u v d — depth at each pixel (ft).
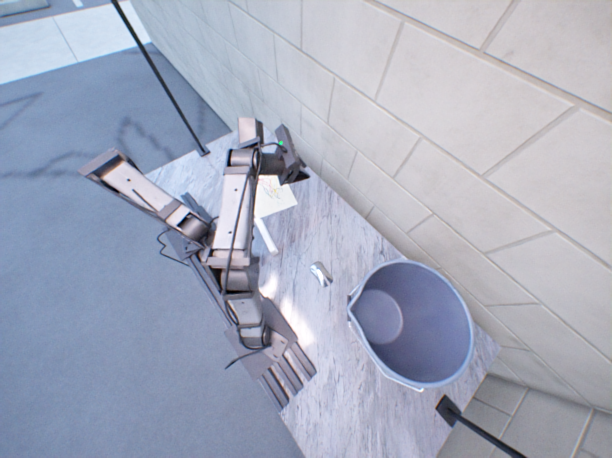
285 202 3.106
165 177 3.240
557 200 1.408
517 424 2.475
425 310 2.091
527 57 1.159
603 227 1.305
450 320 1.790
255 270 1.333
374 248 2.826
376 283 2.414
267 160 1.620
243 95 4.750
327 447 1.923
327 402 2.070
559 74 1.105
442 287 1.815
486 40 1.250
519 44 1.155
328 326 2.377
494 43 1.227
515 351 2.536
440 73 1.523
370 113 2.225
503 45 1.203
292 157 1.504
